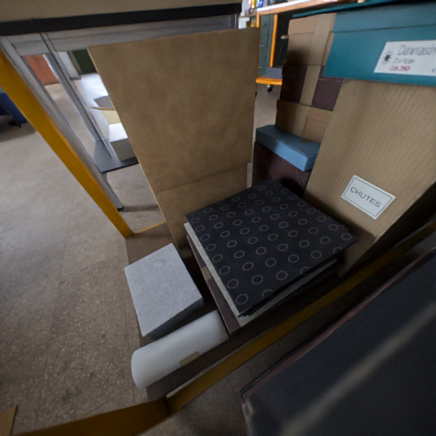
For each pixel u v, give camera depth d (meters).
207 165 0.437
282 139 0.520
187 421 0.441
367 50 0.245
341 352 0.078
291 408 0.054
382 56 0.235
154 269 0.486
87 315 0.638
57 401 0.487
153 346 0.369
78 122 2.383
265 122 1.797
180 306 0.413
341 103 0.329
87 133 2.036
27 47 0.537
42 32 0.531
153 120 0.326
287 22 2.477
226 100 0.357
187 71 0.300
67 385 0.509
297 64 0.450
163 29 0.640
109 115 1.977
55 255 0.841
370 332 0.077
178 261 0.497
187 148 0.387
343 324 0.221
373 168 0.321
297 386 0.073
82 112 1.080
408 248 0.559
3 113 2.418
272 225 0.389
